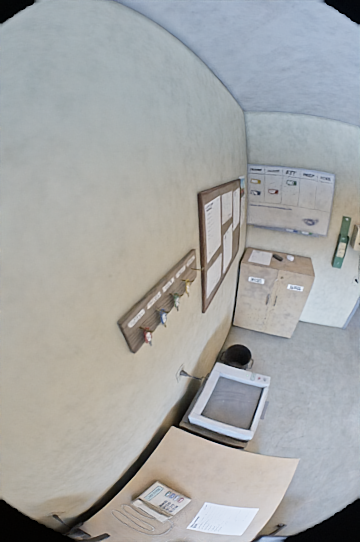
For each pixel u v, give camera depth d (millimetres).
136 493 342
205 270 871
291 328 1765
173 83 401
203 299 929
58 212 246
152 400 643
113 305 395
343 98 480
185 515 216
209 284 967
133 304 459
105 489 341
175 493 344
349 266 1464
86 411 326
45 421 215
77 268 299
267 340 1940
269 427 1043
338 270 1560
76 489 201
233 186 1127
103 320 372
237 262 1740
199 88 543
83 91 201
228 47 369
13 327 192
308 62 308
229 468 467
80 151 249
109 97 253
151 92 342
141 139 368
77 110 211
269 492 264
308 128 1111
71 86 176
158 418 739
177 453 581
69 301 290
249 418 691
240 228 1616
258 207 1754
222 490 349
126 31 177
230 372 935
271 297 1727
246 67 524
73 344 302
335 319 1790
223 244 1092
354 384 1046
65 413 268
